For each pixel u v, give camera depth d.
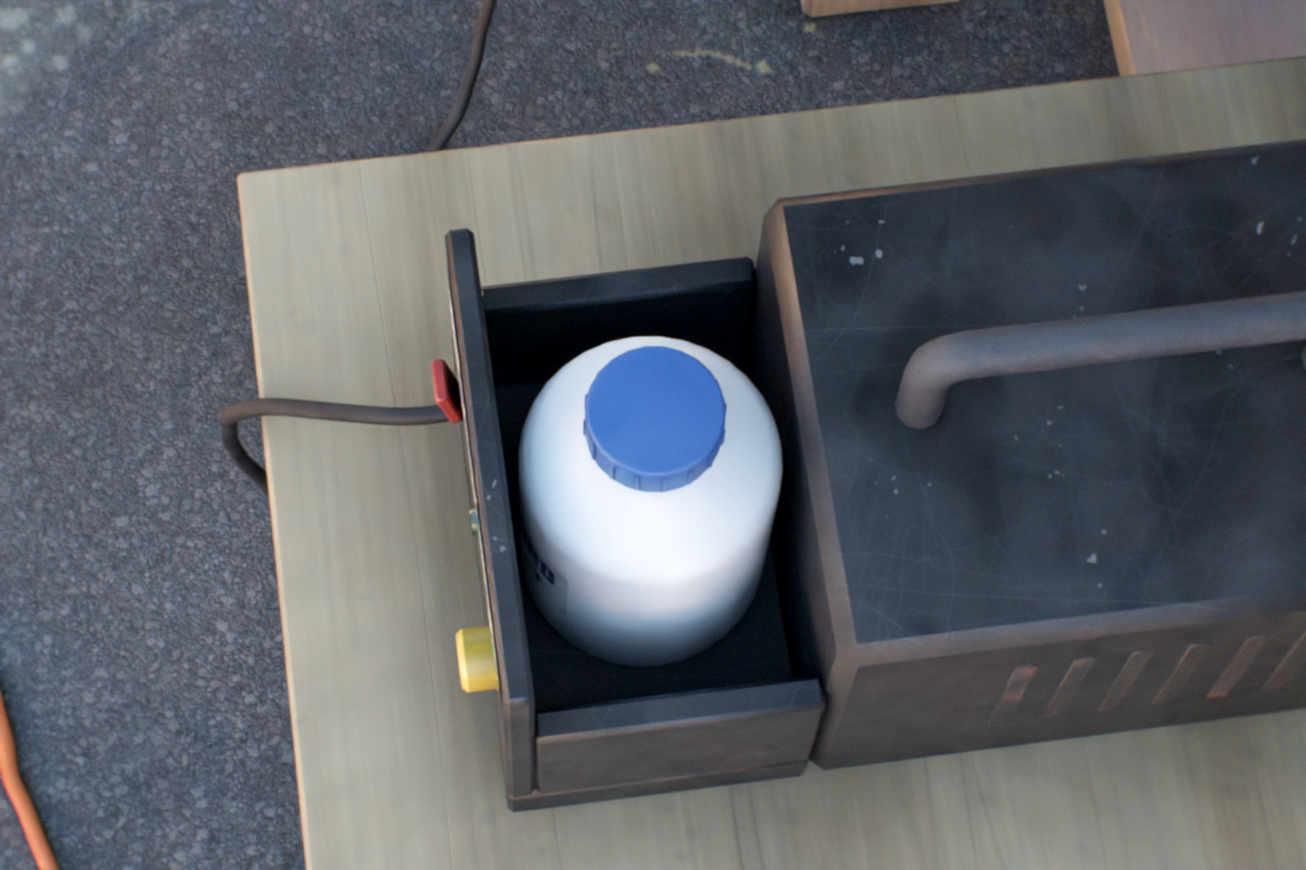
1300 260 1.045
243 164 1.616
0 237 1.597
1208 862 1.120
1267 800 1.130
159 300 1.586
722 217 1.210
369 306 1.192
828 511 1.008
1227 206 1.051
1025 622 0.994
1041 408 1.022
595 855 1.115
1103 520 1.008
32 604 1.524
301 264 1.197
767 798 1.125
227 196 1.609
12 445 1.555
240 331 1.581
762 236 1.062
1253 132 1.231
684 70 1.644
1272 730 1.140
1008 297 1.037
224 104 1.629
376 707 1.133
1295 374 1.029
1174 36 1.529
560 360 1.132
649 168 1.217
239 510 1.546
